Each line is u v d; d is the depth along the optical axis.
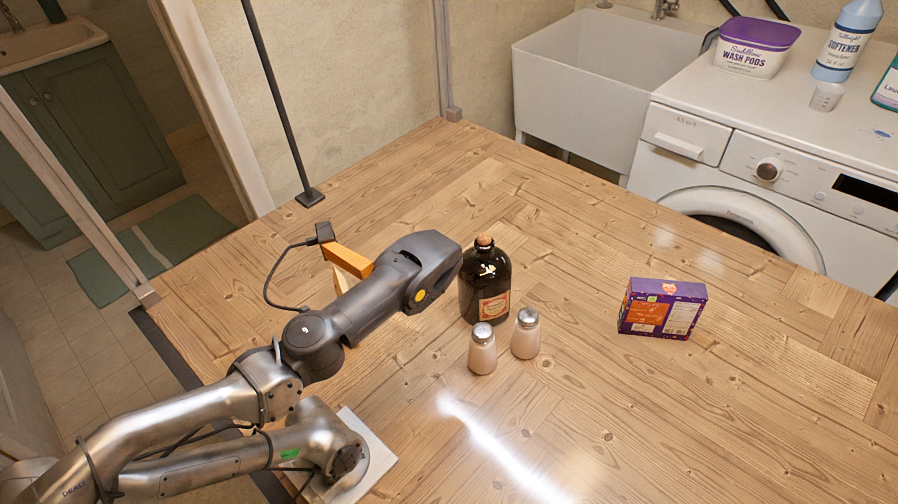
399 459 0.812
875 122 1.163
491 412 0.862
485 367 0.894
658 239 1.138
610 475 0.777
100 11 2.486
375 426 0.855
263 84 1.338
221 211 2.618
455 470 0.795
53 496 0.409
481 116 2.110
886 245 1.123
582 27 2.092
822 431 0.808
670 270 1.070
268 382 0.543
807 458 0.779
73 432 1.771
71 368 1.965
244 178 1.420
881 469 0.762
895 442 0.789
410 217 1.239
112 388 1.890
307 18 1.337
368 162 1.419
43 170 0.845
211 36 1.185
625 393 0.873
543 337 0.966
